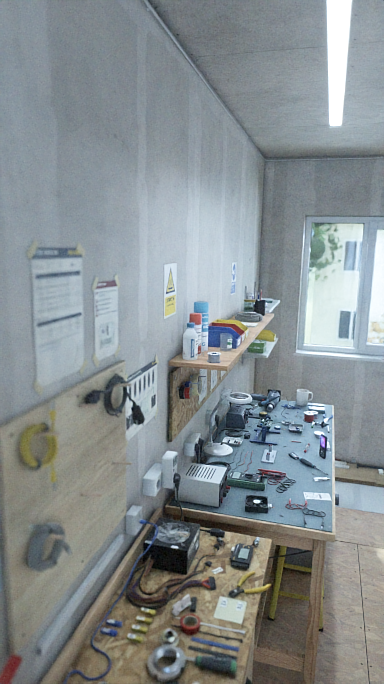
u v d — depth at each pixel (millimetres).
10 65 883
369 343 4185
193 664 1242
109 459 1400
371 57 1857
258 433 2754
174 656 1250
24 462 992
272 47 1784
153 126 1578
